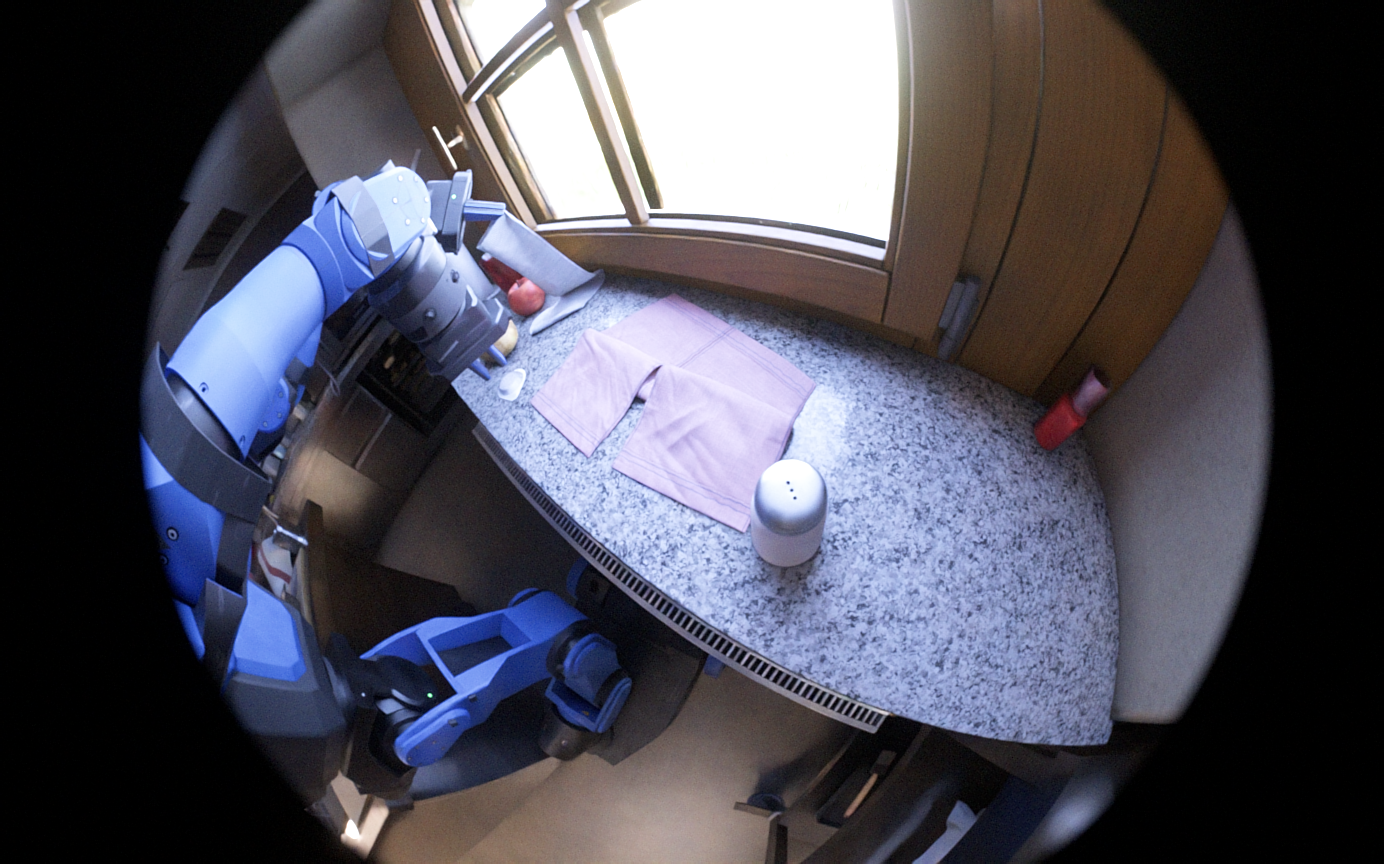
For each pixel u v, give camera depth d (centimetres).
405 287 17.6
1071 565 13.9
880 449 26.1
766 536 16.8
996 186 13.2
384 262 12.6
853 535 22.7
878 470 25.1
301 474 77.9
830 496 24.9
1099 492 15.6
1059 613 12.2
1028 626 13.2
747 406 29.4
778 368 32.9
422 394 151.6
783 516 14.6
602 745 57.1
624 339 41.1
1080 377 17.3
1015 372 23.4
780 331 36.4
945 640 15.7
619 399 35.0
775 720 68.5
